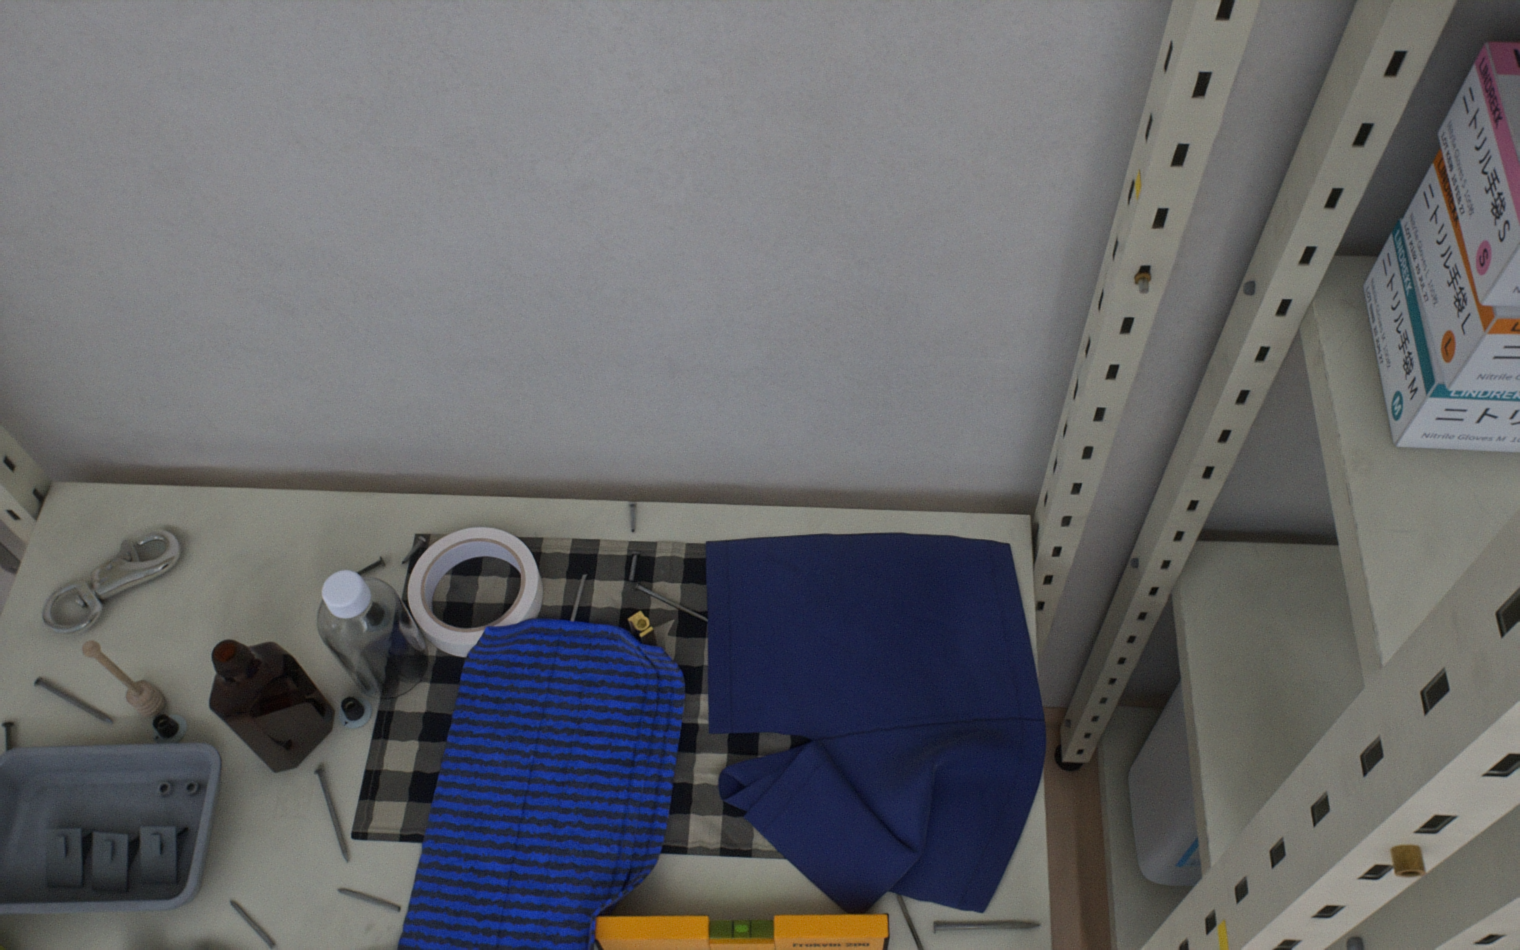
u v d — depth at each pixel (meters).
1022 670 1.078
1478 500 0.796
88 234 0.968
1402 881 0.455
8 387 1.139
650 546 1.143
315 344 1.066
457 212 0.930
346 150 0.885
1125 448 1.134
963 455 1.155
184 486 1.183
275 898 0.998
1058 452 1.043
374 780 1.042
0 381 1.132
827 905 0.989
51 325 1.062
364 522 1.161
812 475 1.194
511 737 1.053
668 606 1.114
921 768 1.013
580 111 0.846
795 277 0.970
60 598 1.121
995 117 0.834
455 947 0.973
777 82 0.819
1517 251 0.670
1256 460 1.139
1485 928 0.567
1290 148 0.843
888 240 0.932
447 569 1.132
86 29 0.811
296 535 1.155
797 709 1.063
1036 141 0.849
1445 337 0.759
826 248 0.942
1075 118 0.831
